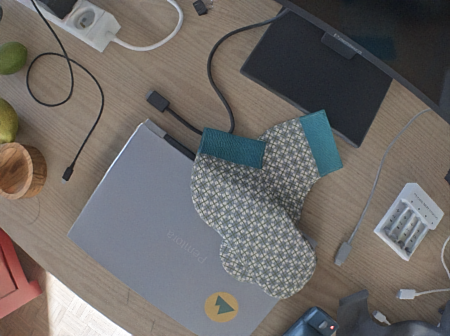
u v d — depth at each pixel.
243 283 0.402
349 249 0.416
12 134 0.395
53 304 1.150
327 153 0.426
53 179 0.430
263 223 0.398
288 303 0.421
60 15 0.380
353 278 0.422
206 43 0.436
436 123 0.430
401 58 0.281
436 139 0.429
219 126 0.431
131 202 0.407
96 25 0.396
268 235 0.398
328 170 0.425
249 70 0.422
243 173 0.417
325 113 0.411
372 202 0.426
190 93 0.433
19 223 0.427
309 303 0.421
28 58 0.437
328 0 0.272
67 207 0.428
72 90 0.432
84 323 1.147
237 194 0.401
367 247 0.424
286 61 0.422
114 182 0.408
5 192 0.389
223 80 0.434
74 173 0.430
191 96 0.433
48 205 0.428
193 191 0.404
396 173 0.428
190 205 0.406
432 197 0.426
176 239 0.405
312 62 0.422
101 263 0.404
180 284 0.402
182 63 0.435
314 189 0.428
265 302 0.401
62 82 0.435
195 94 0.433
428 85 0.288
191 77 0.434
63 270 0.424
